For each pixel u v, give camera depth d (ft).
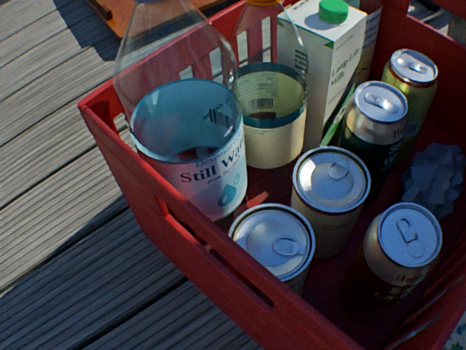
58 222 1.592
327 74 1.261
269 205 1.125
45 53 2.358
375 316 1.158
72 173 1.742
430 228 0.910
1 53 2.462
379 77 1.816
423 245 0.886
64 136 1.881
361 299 1.089
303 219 1.091
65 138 1.873
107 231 1.552
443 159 1.378
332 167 1.198
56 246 1.524
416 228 0.915
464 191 1.495
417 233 0.907
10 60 2.385
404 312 1.237
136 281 1.420
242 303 0.953
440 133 1.688
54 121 1.954
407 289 0.938
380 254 0.899
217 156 0.942
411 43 1.533
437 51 1.449
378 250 0.904
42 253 1.507
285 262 1.034
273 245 1.058
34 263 1.481
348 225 1.196
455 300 0.640
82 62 2.236
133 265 1.459
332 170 1.191
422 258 0.867
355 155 1.204
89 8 2.649
